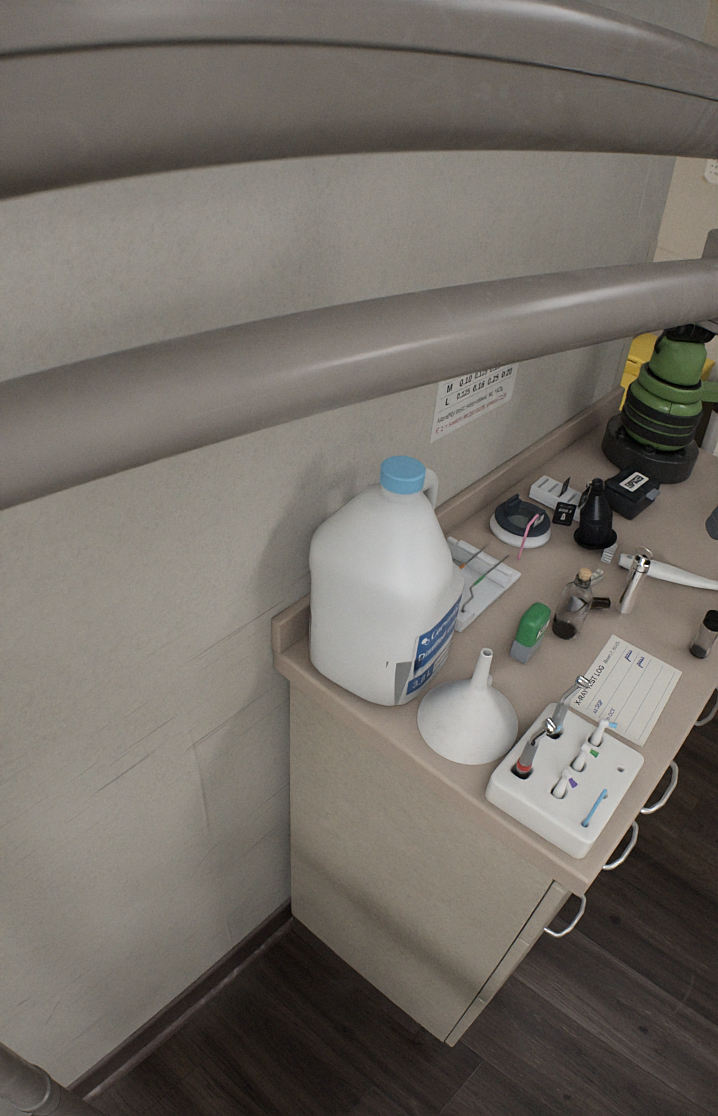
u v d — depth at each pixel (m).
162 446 0.244
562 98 0.196
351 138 0.158
